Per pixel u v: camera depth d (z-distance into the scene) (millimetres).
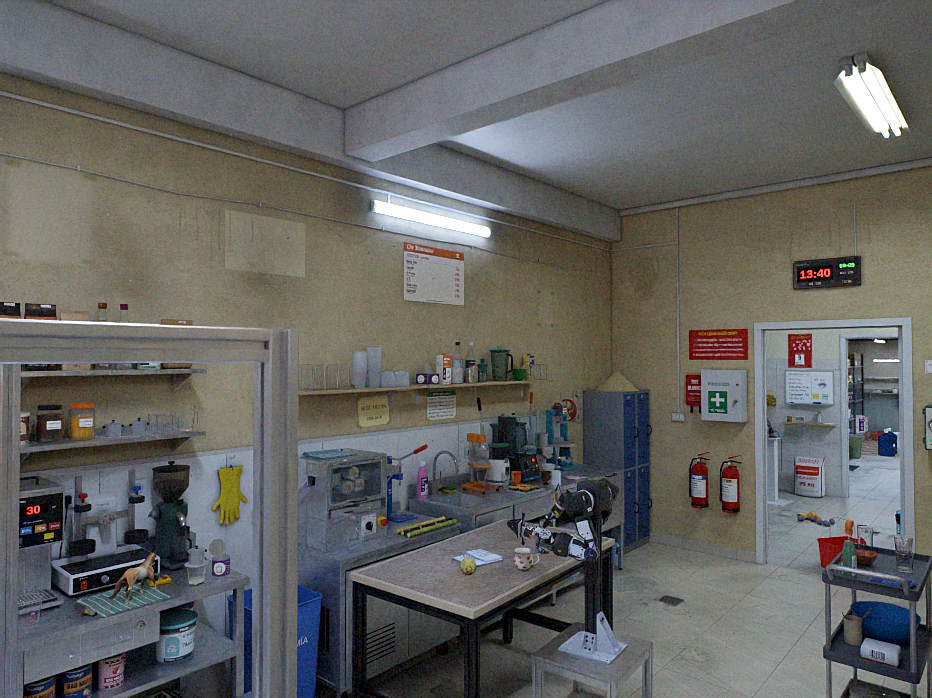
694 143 4457
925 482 4798
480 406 4671
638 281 6362
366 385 3997
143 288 3065
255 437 580
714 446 5842
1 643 1165
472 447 4640
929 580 3067
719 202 5844
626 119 4006
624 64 2670
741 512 5676
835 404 8298
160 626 2602
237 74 3323
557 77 2833
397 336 4309
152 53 2997
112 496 2804
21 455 2578
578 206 5877
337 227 3942
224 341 540
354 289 4036
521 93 2965
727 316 5782
